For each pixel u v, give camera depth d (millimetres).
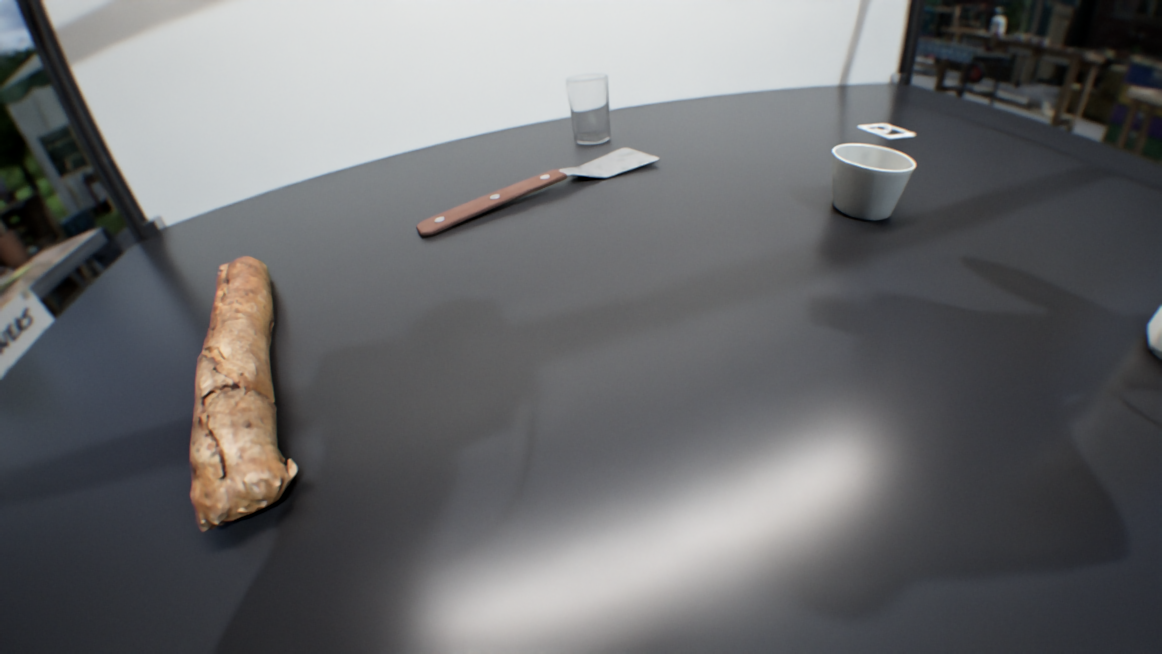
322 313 343
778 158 523
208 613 148
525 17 680
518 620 150
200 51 533
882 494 170
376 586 163
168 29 494
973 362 221
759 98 830
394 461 217
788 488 182
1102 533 125
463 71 701
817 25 835
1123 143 1523
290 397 263
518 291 336
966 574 133
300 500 199
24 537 168
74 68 456
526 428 229
